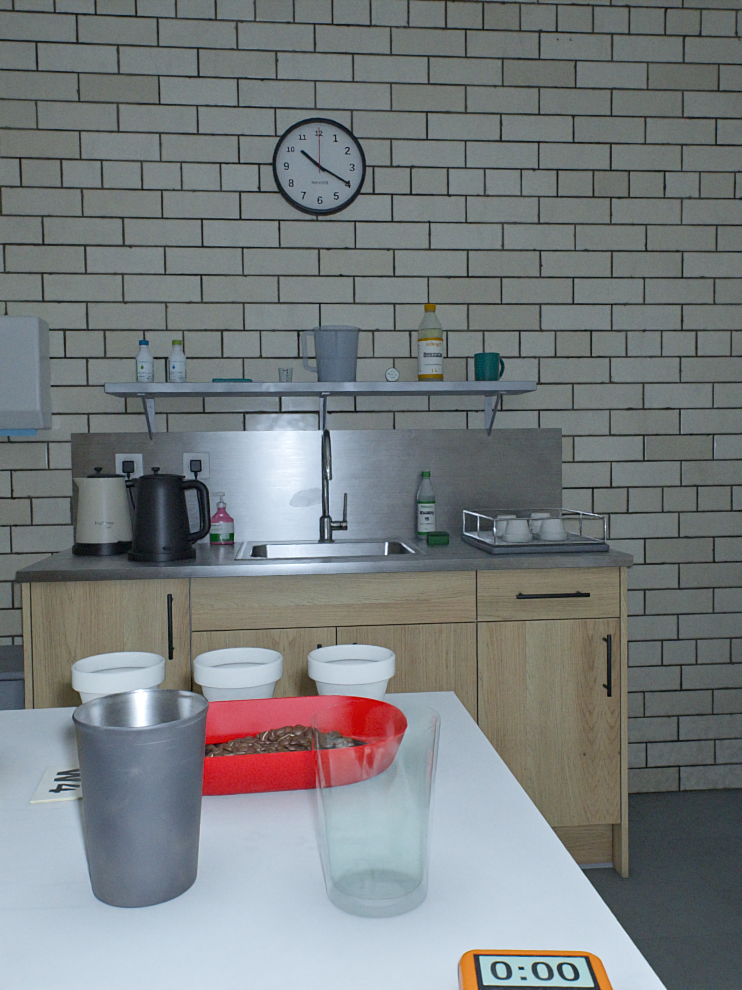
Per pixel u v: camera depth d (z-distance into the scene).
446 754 0.748
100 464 2.741
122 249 2.729
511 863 0.550
